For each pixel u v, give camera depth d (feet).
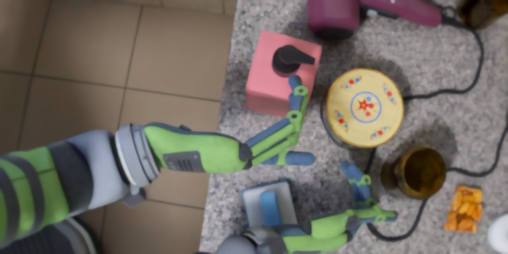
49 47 5.252
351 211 2.017
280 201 2.274
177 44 5.301
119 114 5.161
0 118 5.104
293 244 1.931
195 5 5.213
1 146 5.054
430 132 2.424
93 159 1.627
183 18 5.350
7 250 4.053
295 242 1.932
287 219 2.262
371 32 2.496
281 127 1.684
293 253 1.957
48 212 1.432
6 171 1.310
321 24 2.279
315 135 2.401
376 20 2.508
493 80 2.482
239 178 2.356
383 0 2.378
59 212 1.501
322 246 1.982
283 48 1.842
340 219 1.988
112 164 1.607
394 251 2.323
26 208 1.316
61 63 5.227
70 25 5.300
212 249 2.298
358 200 2.214
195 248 4.967
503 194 2.385
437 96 2.455
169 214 5.014
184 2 5.165
